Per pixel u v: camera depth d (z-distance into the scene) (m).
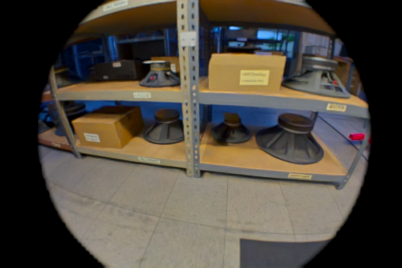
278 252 0.498
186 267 0.466
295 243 0.523
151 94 0.665
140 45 2.433
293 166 0.776
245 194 0.765
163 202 0.718
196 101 0.643
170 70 0.743
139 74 0.912
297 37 3.243
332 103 0.546
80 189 0.755
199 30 3.400
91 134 0.886
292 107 0.587
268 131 0.998
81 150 0.955
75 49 3.490
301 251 0.487
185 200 0.732
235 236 0.571
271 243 0.535
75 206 0.651
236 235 0.574
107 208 0.667
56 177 0.812
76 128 0.878
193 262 0.483
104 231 0.562
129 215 0.644
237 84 0.603
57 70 0.892
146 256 0.492
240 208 0.690
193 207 0.697
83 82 1.029
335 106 0.547
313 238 0.528
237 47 3.447
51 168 0.881
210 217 0.650
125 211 0.661
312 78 0.638
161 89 0.657
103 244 0.509
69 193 0.718
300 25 0.832
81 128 0.873
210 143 0.988
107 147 0.925
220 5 0.620
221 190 0.790
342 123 1.629
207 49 1.045
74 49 3.492
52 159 0.973
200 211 0.678
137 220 0.625
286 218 0.631
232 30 1.827
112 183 0.815
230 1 0.563
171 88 0.667
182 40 0.533
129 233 0.568
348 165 0.934
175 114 1.019
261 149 0.926
